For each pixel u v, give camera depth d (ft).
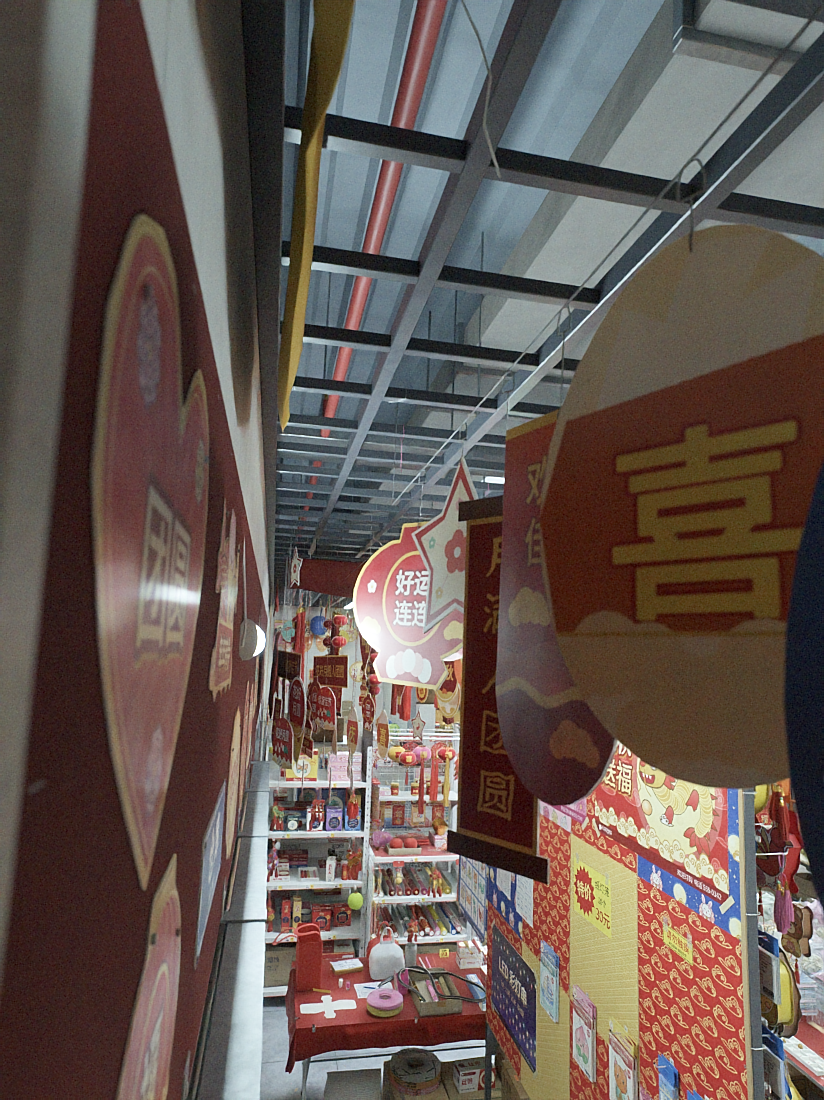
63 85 0.451
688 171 5.129
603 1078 7.771
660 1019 6.750
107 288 0.722
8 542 0.400
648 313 1.495
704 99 4.479
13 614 0.414
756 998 5.596
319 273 9.474
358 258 3.381
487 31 5.772
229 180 1.944
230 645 3.131
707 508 1.360
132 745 0.979
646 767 7.241
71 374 0.620
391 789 18.784
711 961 6.045
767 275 1.321
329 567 12.133
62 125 0.452
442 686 12.331
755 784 1.246
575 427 1.603
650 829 7.095
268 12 2.025
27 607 0.437
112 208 0.725
